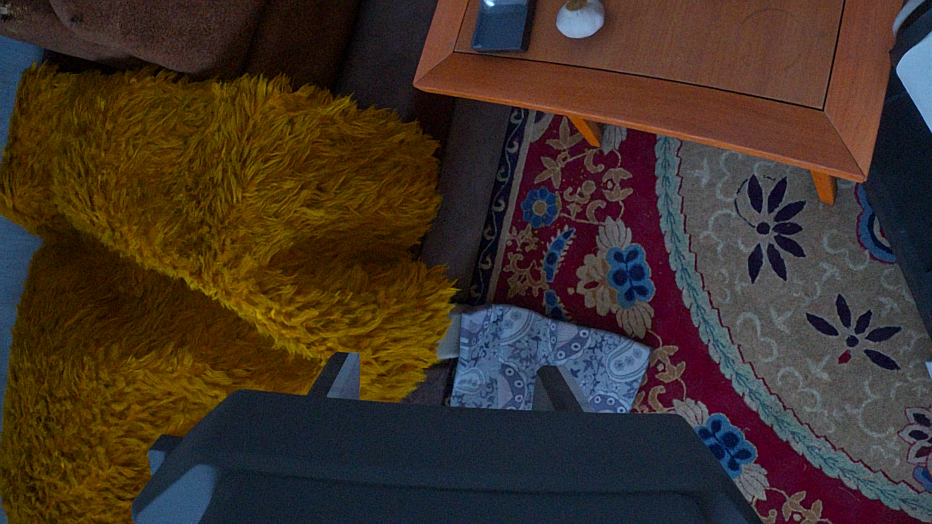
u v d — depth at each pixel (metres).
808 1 0.514
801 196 0.942
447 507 0.085
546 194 1.244
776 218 0.966
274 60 0.959
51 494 0.899
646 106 0.612
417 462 0.092
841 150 0.491
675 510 0.086
